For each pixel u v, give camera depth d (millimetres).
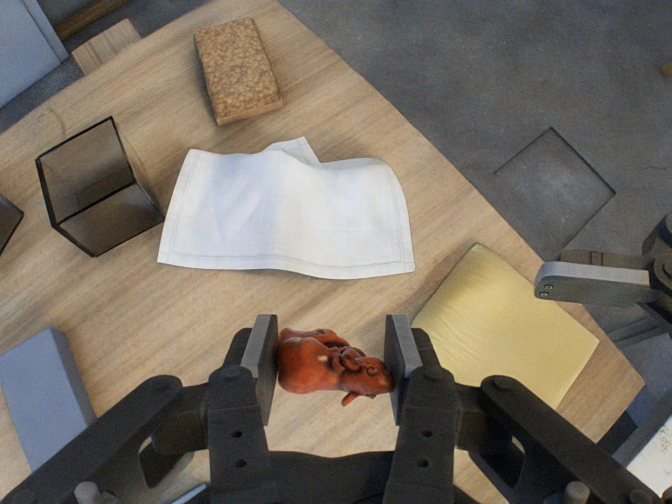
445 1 1564
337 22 1506
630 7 1632
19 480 325
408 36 1489
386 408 359
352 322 383
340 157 438
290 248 380
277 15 506
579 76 1459
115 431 96
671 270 132
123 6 1546
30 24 1247
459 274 390
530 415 103
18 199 418
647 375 1103
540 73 1453
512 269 393
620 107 1419
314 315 385
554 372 365
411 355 134
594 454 88
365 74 1423
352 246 405
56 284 388
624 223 1261
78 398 334
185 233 401
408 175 433
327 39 1475
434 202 423
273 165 395
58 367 337
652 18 1618
